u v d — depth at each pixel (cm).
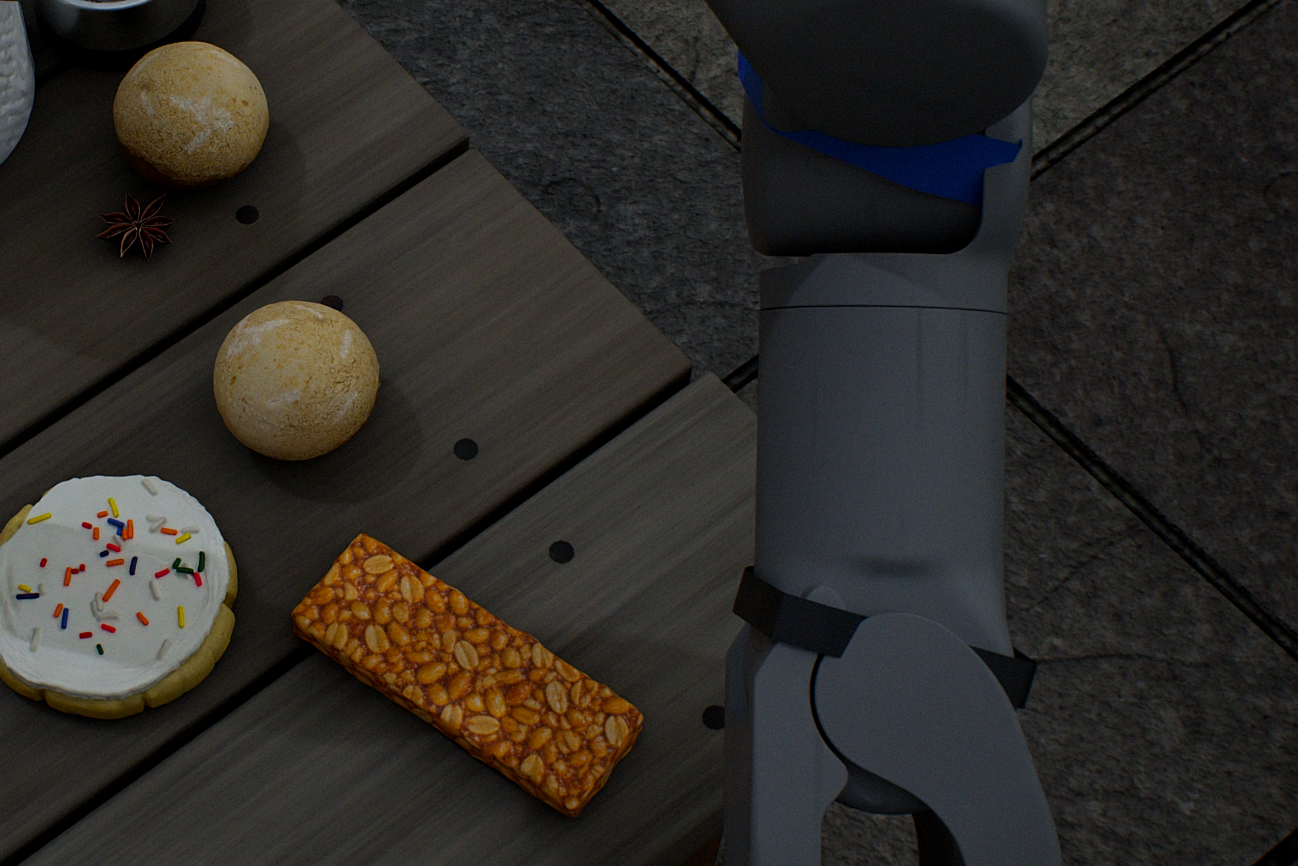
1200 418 176.1
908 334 65.3
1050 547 171.5
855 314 65.6
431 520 89.7
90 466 91.6
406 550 89.1
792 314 66.8
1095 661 167.0
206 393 92.9
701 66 194.2
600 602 87.7
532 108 193.0
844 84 61.3
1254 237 183.5
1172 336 179.6
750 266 184.5
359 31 101.4
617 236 186.5
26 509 89.2
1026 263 183.4
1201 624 168.0
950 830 63.8
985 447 66.0
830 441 65.8
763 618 65.3
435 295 94.6
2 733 86.3
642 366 92.5
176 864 83.5
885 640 64.1
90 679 85.1
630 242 186.1
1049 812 63.7
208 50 95.4
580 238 186.6
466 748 84.6
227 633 86.6
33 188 98.2
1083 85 191.3
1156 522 172.6
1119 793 162.2
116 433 92.2
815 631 64.1
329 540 89.5
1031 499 173.5
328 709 86.1
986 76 60.5
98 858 83.8
